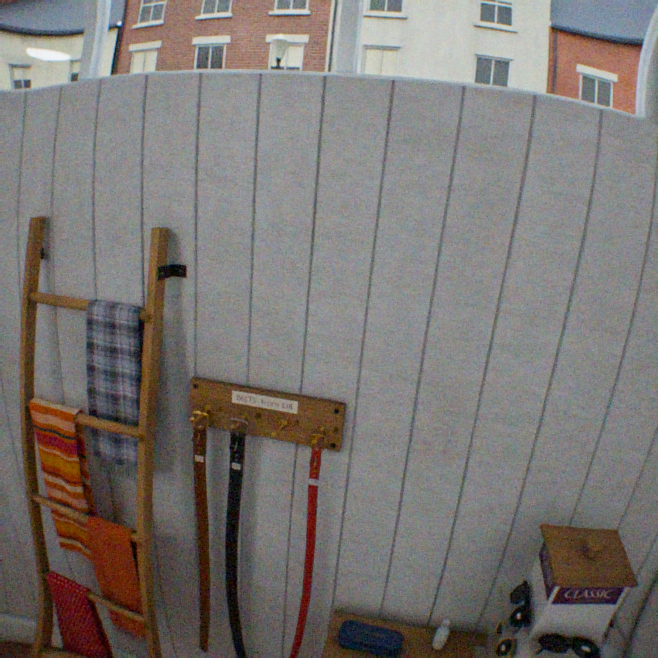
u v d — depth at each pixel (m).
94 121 1.043
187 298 1.115
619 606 1.117
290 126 0.964
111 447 1.159
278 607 1.326
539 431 1.034
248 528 1.264
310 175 0.982
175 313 1.132
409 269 0.993
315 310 1.060
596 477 1.034
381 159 0.946
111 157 1.058
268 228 1.030
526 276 0.951
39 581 1.205
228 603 1.281
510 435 1.048
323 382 1.104
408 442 1.103
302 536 1.236
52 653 1.238
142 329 1.101
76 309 1.100
